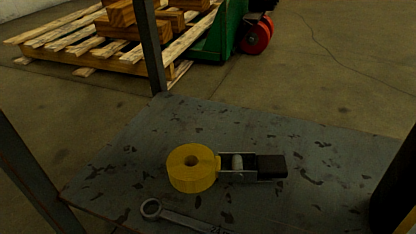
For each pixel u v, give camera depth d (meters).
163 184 0.471
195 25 1.412
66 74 1.307
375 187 0.442
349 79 1.135
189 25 1.479
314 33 1.583
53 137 0.920
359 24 1.673
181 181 0.435
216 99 1.061
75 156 0.839
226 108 0.647
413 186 0.296
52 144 0.891
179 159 0.470
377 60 1.265
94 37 1.344
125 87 1.174
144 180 0.480
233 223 0.404
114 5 1.151
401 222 0.327
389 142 0.526
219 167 0.458
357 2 2.075
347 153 0.508
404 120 0.899
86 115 1.017
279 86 1.117
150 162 0.516
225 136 0.566
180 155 0.478
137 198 0.450
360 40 1.468
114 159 0.527
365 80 1.122
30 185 0.408
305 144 0.534
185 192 0.453
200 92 1.109
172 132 0.585
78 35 1.382
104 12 1.717
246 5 1.406
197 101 0.678
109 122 0.974
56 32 1.442
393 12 1.837
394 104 0.976
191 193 0.453
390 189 0.337
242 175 0.445
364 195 0.431
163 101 0.686
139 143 0.561
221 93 1.095
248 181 0.459
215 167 0.456
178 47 1.181
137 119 0.629
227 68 1.271
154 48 0.648
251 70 1.243
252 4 1.258
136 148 0.549
